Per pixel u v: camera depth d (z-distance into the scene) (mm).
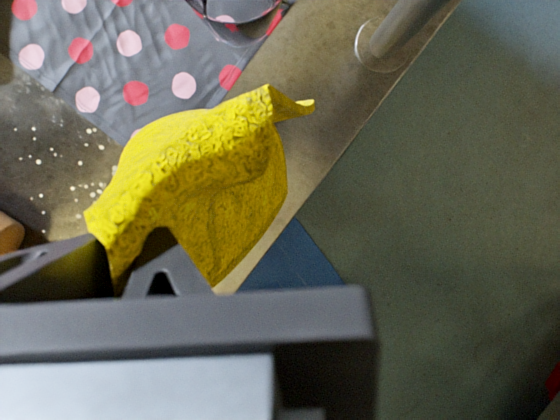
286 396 55
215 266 153
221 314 51
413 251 1305
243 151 112
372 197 1292
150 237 105
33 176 375
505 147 1297
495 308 1323
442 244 1307
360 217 1294
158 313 52
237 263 184
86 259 96
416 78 1277
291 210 383
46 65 368
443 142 1290
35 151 374
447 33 1273
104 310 54
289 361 50
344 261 1300
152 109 373
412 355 1322
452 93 1283
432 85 1280
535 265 1319
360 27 377
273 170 223
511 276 1319
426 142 1289
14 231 348
